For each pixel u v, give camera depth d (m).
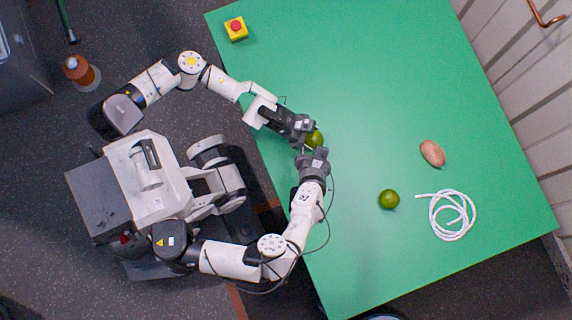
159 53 3.021
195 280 2.818
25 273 2.823
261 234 2.660
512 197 2.129
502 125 2.176
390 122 2.178
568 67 2.131
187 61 1.823
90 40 3.033
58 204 2.882
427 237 2.103
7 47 2.457
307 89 2.200
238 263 1.588
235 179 2.304
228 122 2.957
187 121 2.958
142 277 2.652
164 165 1.686
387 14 2.253
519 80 2.499
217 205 2.307
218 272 1.611
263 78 2.207
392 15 2.253
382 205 2.079
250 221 2.654
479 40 2.709
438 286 2.815
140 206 1.650
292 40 2.234
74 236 2.855
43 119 2.958
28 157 2.924
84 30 3.043
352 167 2.148
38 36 3.037
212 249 1.613
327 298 2.065
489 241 2.101
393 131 2.172
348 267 2.084
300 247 1.652
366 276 2.078
